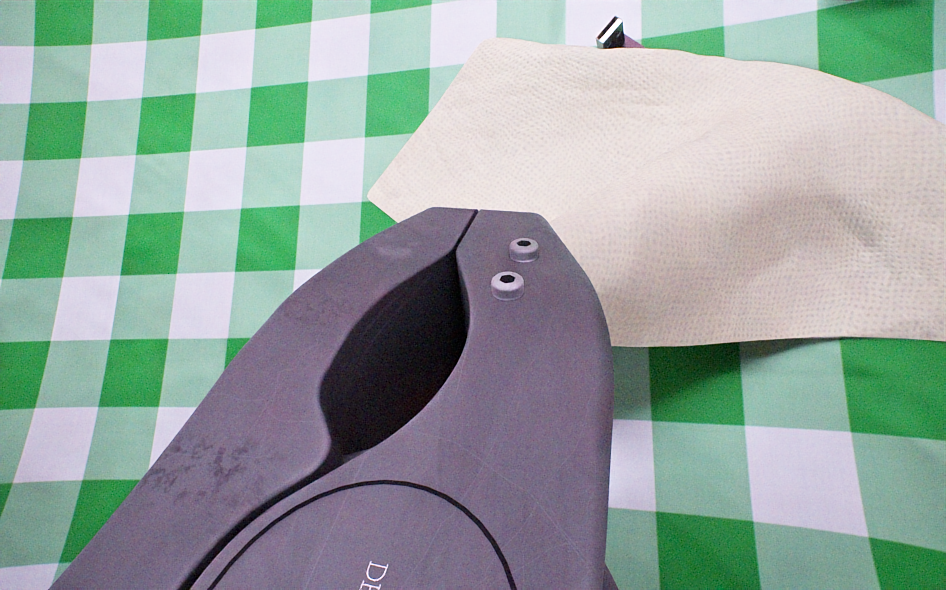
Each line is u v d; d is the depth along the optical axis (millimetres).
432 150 317
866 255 247
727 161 223
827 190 240
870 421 243
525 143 301
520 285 106
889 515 237
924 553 233
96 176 374
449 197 309
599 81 285
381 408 119
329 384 96
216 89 363
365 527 75
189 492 81
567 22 310
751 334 239
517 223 136
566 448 81
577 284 110
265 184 342
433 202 311
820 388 249
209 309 336
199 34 374
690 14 293
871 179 244
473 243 127
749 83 265
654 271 205
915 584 232
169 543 76
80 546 328
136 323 347
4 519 342
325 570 71
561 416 85
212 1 376
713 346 263
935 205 243
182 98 369
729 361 260
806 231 240
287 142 343
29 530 337
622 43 296
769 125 236
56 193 379
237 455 84
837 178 241
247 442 86
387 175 321
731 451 253
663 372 266
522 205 297
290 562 72
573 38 308
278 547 74
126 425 336
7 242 380
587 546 71
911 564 233
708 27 290
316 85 345
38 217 379
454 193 309
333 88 342
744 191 222
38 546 334
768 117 239
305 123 342
